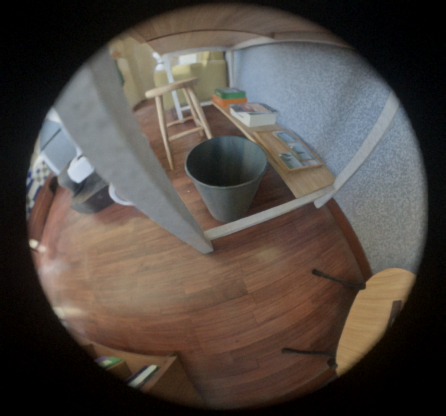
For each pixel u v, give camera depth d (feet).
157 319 1.013
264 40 0.934
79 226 1.647
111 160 0.205
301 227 1.584
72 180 1.212
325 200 1.491
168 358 0.524
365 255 1.056
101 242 1.499
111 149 0.186
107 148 0.179
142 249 1.480
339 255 1.313
